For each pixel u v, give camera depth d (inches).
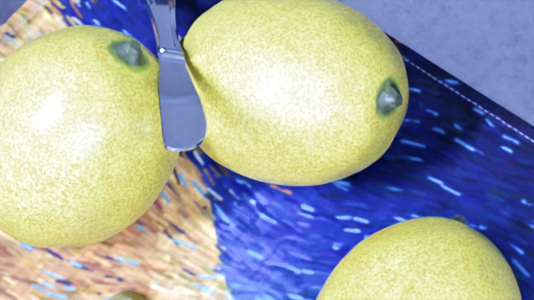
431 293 17.28
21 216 18.92
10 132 18.36
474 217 20.89
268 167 19.42
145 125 18.50
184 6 22.72
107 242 20.78
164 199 21.10
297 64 18.72
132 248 20.73
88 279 20.51
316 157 19.05
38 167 18.33
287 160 19.16
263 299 20.33
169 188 21.19
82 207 18.64
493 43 22.41
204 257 20.65
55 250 20.73
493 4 22.76
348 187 21.15
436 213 20.93
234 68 19.04
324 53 18.76
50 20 22.63
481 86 22.04
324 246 20.70
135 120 18.40
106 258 20.66
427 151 21.42
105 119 18.18
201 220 20.93
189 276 20.51
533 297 20.28
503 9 22.71
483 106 21.78
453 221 18.51
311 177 19.45
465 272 17.54
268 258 20.63
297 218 20.92
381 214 20.94
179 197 21.11
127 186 18.68
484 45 22.39
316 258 20.62
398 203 21.02
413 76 22.05
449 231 18.12
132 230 20.87
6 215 19.08
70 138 18.16
